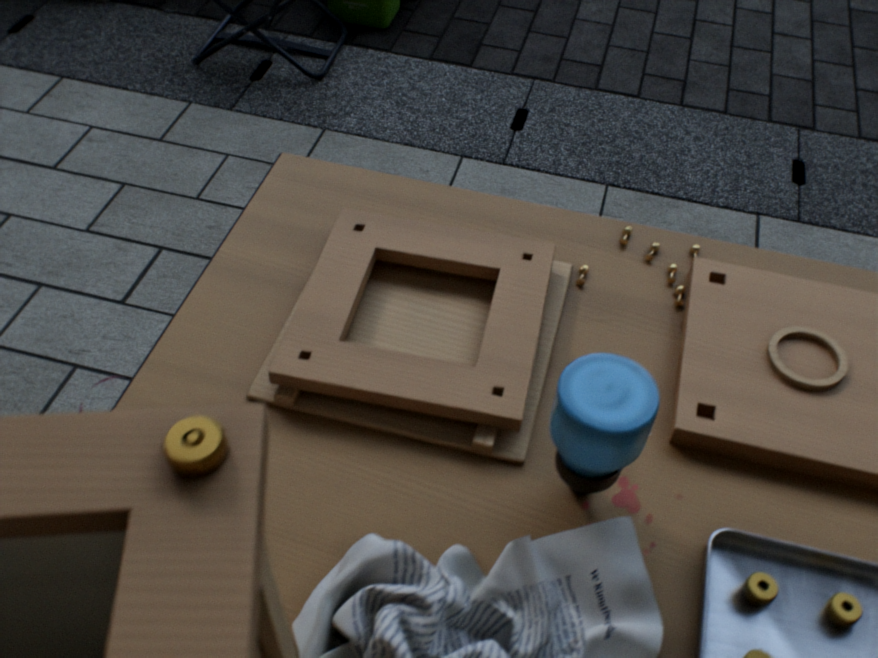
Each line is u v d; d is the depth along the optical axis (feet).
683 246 2.054
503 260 1.875
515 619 1.353
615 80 6.664
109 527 0.759
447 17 7.165
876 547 1.549
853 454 1.618
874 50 7.168
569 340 1.840
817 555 1.504
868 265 5.418
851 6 7.629
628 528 1.467
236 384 1.719
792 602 1.467
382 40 6.878
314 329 1.717
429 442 1.647
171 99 6.228
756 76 6.801
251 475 0.768
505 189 5.734
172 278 5.047
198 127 6.011
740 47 7.093
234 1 7.160
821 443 1.631
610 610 1.426
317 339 1.701
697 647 1.397
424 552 1.500
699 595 1.472
